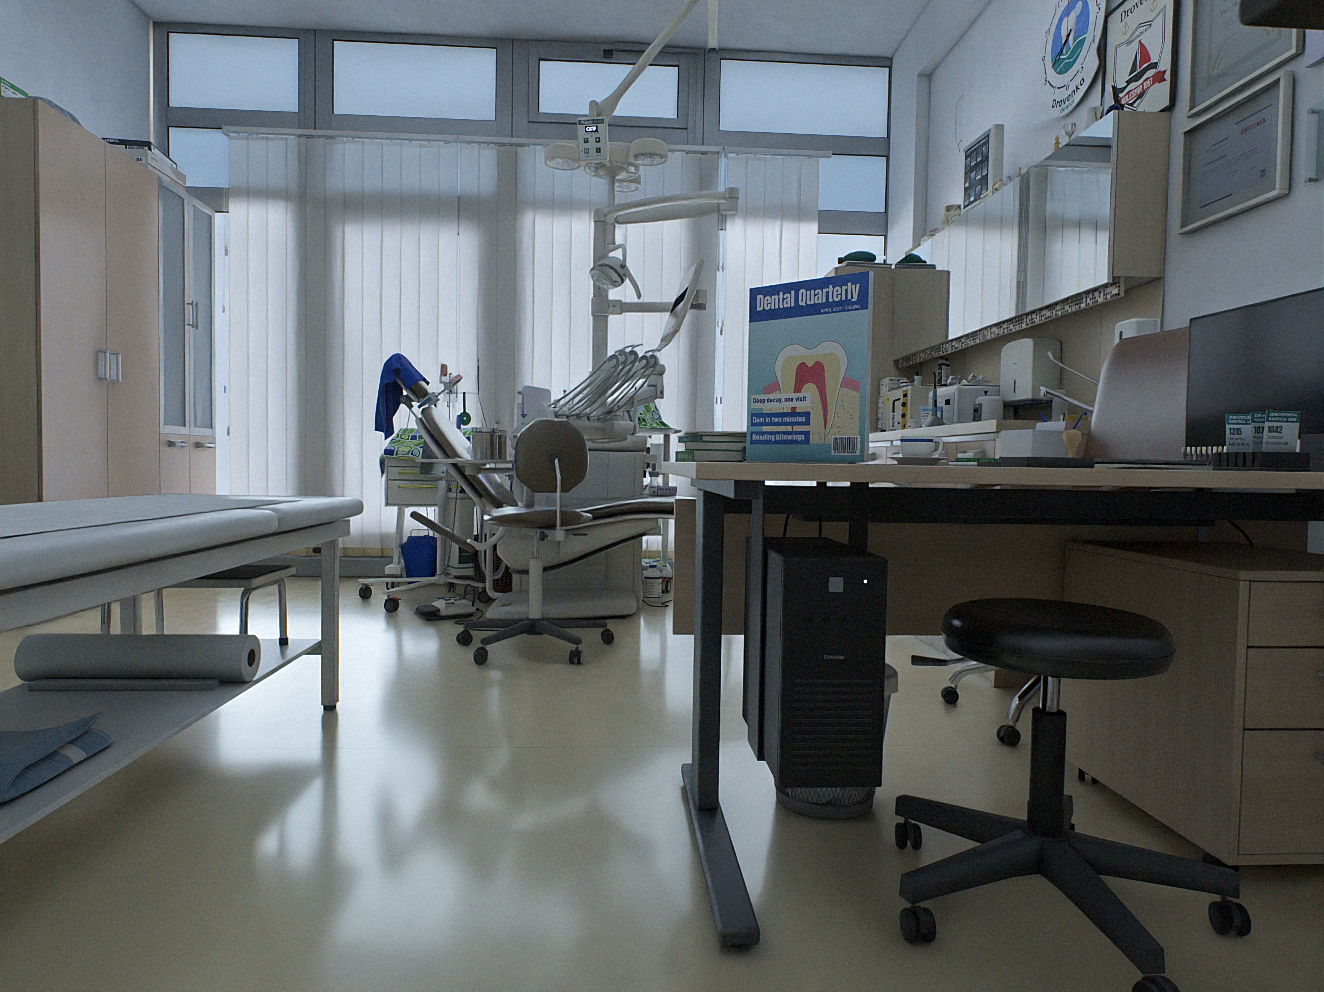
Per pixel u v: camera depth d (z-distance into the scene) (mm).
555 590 4109
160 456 4359
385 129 5134
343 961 1205
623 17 4891
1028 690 2235
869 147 5331
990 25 4075
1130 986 1178
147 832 1605
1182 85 2682
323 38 5089
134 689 1855
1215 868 1333
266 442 5025
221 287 5126
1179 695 1563
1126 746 1721
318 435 5053
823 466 1165
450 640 3352
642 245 5125
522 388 4688
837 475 1167
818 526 1940
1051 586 1982
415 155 5021
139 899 1363
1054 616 1359
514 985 1156
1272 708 1430
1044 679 1380
